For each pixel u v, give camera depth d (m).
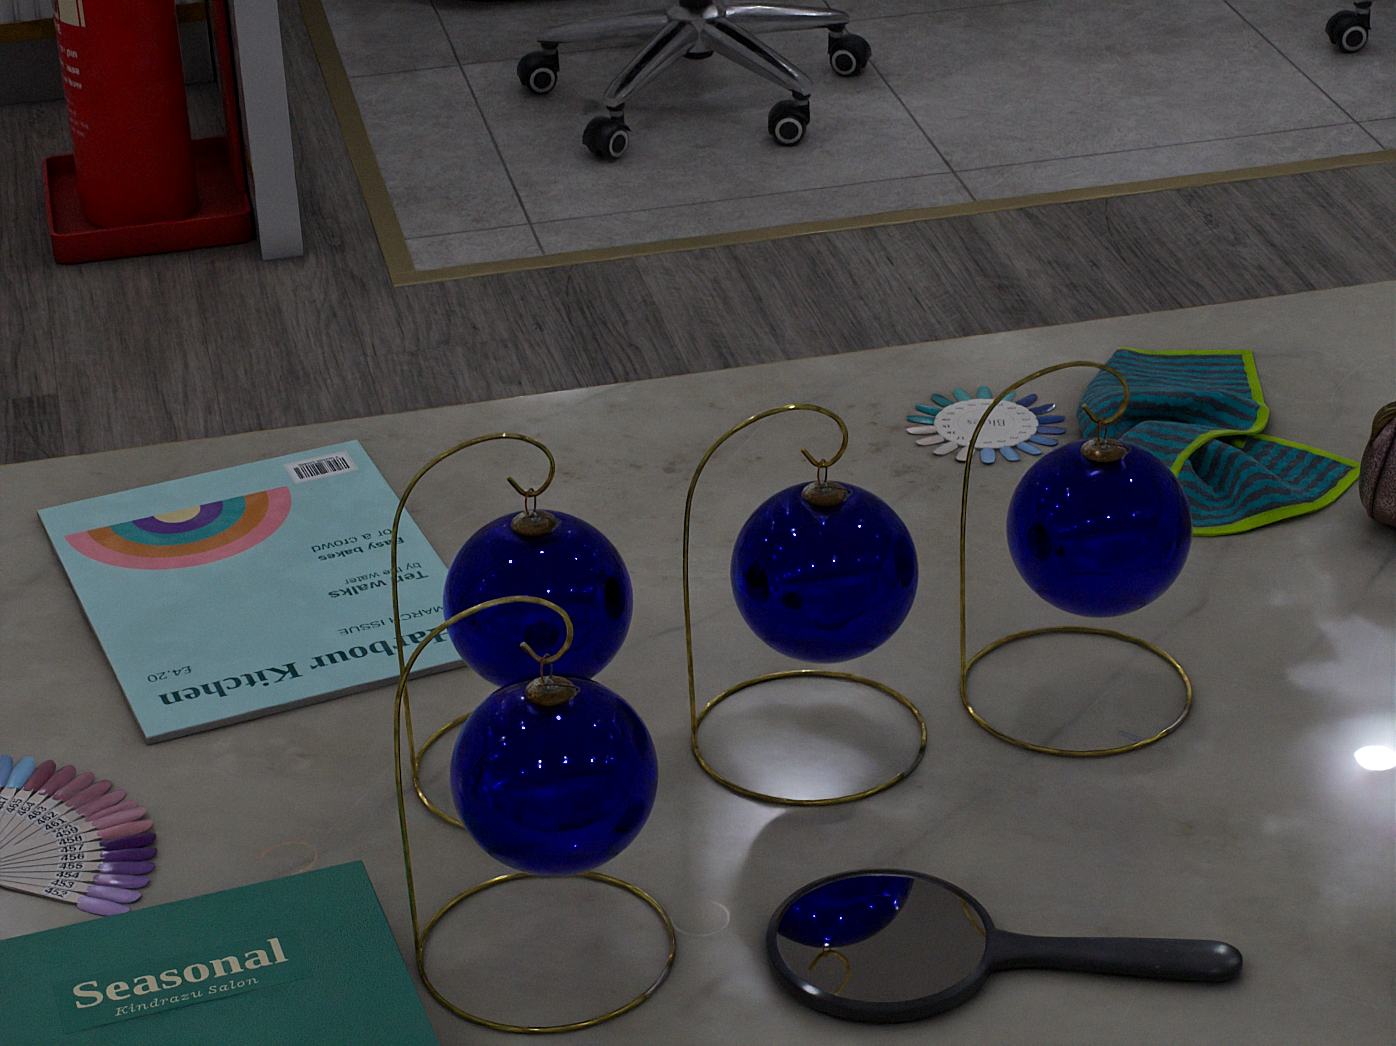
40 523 1.917
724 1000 1.493
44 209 4.238
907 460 1.954
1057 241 4.052
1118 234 4.065
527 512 1.585
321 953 1.497
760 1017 1.481
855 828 1.612
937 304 3.900
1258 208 4.122
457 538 1.885
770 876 1.578
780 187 4.229
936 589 1.817
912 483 1.928
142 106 4.046
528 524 1.585
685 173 4.280
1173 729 1.680
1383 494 1.839
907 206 4.162
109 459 1.986
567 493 1.930
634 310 3.911
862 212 4.149
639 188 4.240
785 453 1.966
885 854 1.592
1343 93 4.458
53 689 1.752
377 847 1.610
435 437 1.999
